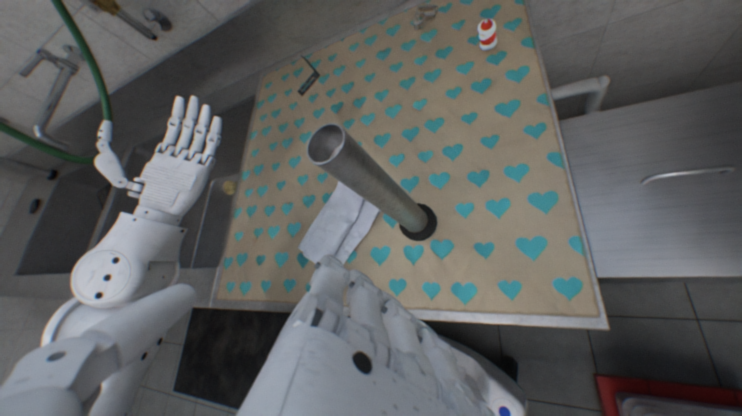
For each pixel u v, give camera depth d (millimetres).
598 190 708
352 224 485
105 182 1443
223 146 1065
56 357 61
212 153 412
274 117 708
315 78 681
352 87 610
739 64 779
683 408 600
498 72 458
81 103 1009
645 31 692
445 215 421
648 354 893
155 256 353
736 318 834
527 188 381
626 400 641
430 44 547
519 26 469
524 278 348
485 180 410
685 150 656
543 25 684
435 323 1210
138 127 1118
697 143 650
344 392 55
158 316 80
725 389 706
